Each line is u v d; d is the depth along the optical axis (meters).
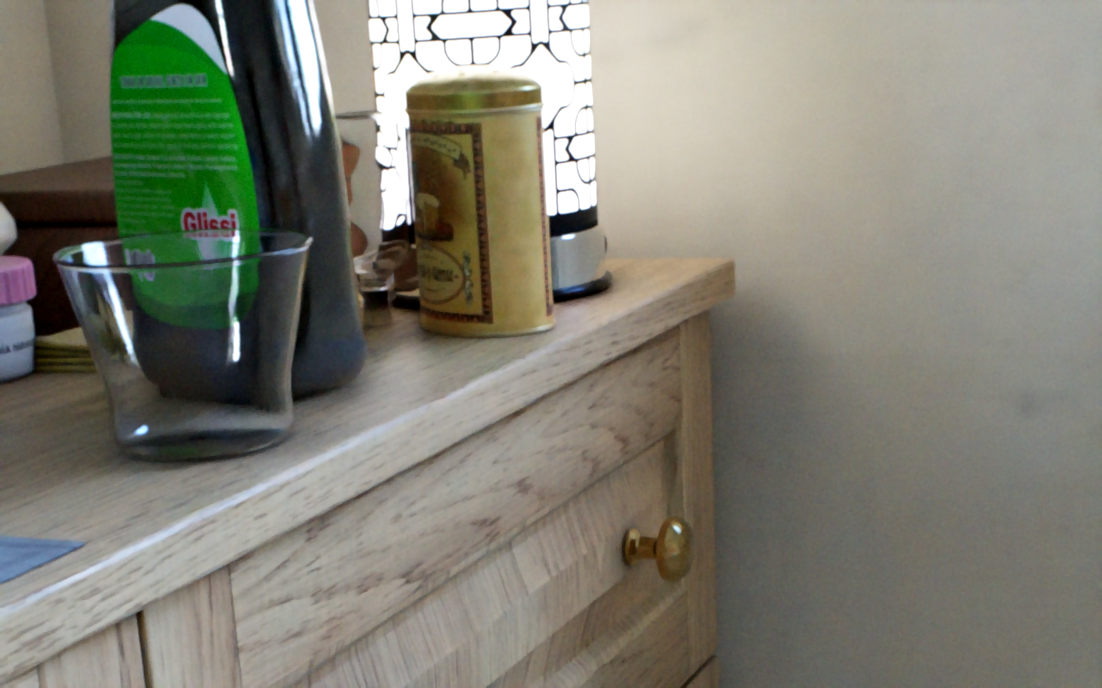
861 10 1.101
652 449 1.103
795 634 1.237
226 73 0.774
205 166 0.796
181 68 0.790
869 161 1.126
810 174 1.142
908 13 1.091
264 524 0.694
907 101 1.107
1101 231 1.086
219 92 0.778
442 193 0.933
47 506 0.680
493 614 0.912
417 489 0.827
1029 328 1.119
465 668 0.887
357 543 0.783
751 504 1.222
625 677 1.071
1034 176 1.091
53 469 0.734
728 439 1.214
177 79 0.793
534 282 0.938
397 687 0.828
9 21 1.286
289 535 0.734
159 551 0.636
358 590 0.787
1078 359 1.113
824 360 1.174
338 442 0.745
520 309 0.938
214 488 0.688
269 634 0.727
